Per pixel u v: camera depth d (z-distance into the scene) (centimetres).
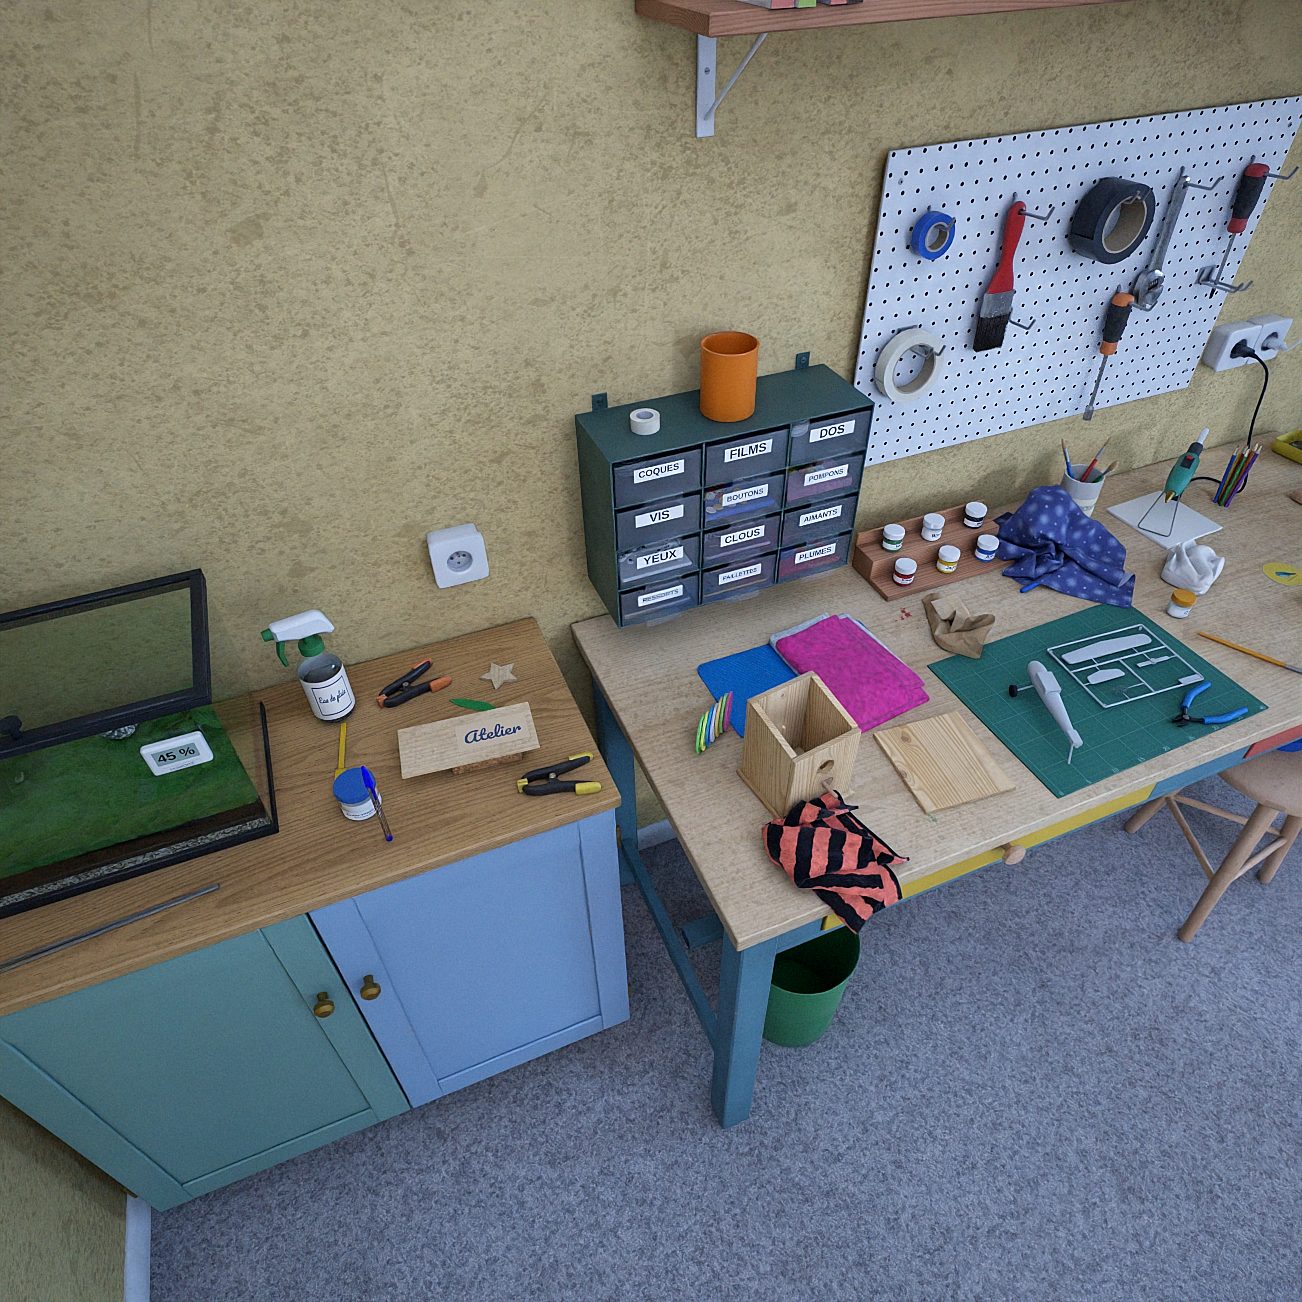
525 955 137.3
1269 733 132.6
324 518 122.3
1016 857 123.5
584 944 142.2
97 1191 138.1
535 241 109.6
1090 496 165.0
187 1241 148.1
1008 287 136.7
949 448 161.5
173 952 104.1
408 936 122.1
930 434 154.0
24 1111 112.8
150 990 107.4
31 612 108.3
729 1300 140.7
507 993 142.6
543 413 125.1
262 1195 153.0
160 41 84.3
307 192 96.9
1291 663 141.6
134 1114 123.7
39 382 98.5
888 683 135.3
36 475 104.5
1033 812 120.7
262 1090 132.6
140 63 84.8
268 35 87.1
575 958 144.0
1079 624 149.2
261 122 91.3
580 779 121.4
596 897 133.5
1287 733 143.2
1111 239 138.8
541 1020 153.1
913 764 126.4
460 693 134.3
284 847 113.9
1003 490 175.0
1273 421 195.9
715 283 122.6
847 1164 155.0
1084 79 124.7
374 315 107.8
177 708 97.4
